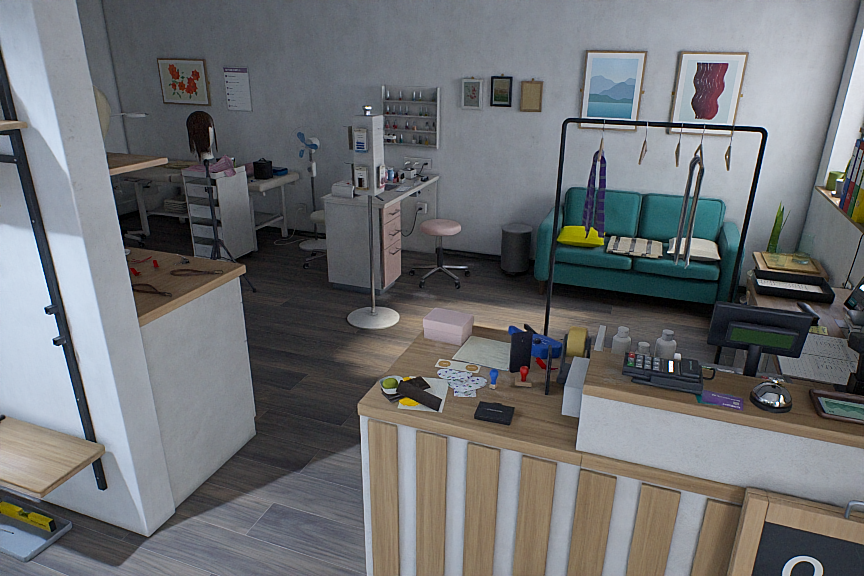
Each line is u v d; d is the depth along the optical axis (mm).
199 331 2511
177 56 5984
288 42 5511
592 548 1567
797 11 4109
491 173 5272
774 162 4477
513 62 4879
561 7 4613
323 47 5409
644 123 2933
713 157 4609
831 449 1270
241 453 2873
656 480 1430
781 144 4420
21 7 1664
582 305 4602
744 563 1354
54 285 2012
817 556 1301
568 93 4815
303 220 6145
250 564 2257
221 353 2668
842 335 2487
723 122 4482
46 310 2022
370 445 1714
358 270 4700
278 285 4910
